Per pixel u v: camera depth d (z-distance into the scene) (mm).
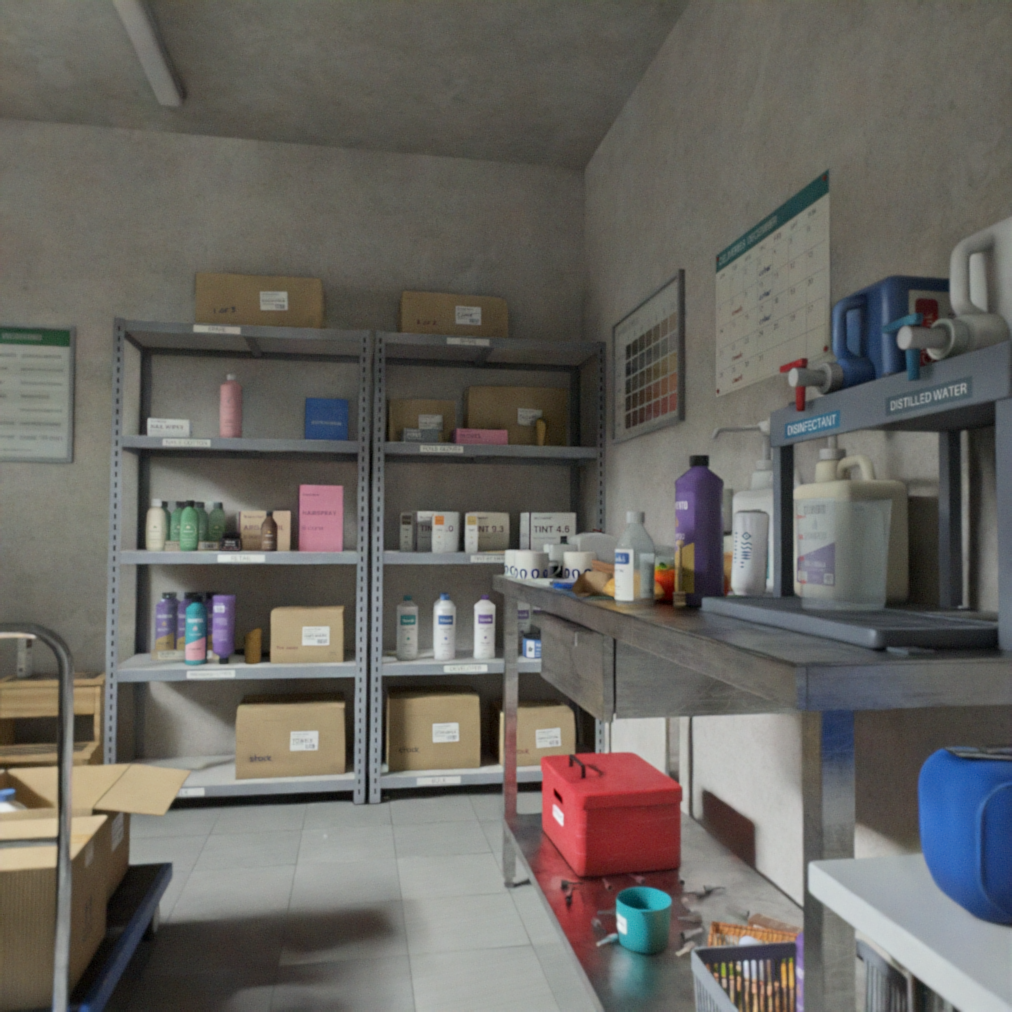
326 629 3180
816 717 787
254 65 2982
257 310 3134
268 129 3453
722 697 1416
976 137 1388
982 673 799
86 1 2629
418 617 3607
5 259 3357
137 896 1934
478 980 1893
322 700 3278
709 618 1174
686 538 1370
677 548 1388
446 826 2895
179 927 2139
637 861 2008
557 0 2609
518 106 3255
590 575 1575
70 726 1445
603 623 1356
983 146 1372
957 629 863
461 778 3188
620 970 1559
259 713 3107
